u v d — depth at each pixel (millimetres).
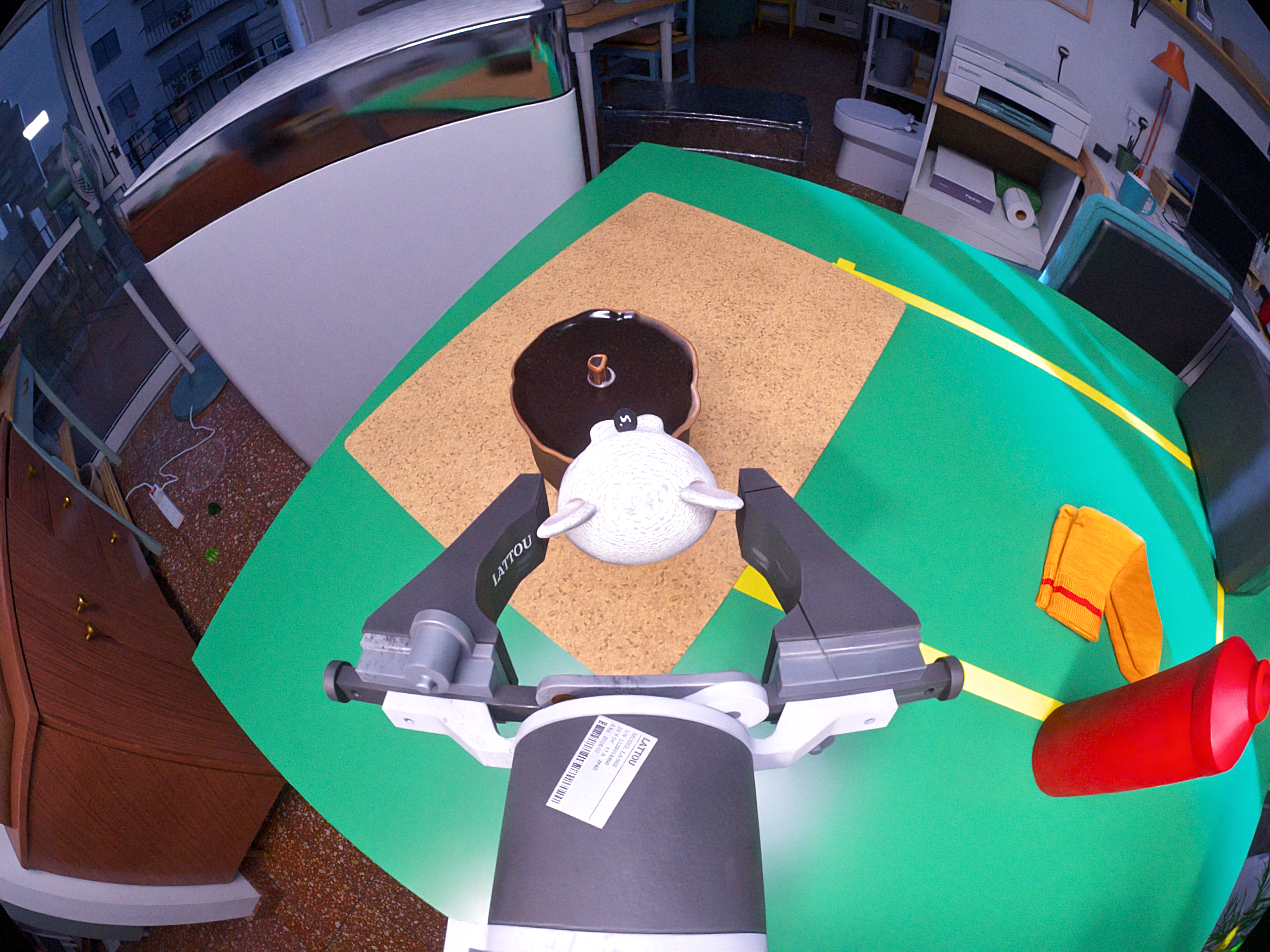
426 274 694
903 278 506
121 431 1427
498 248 691
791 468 389
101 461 1305
